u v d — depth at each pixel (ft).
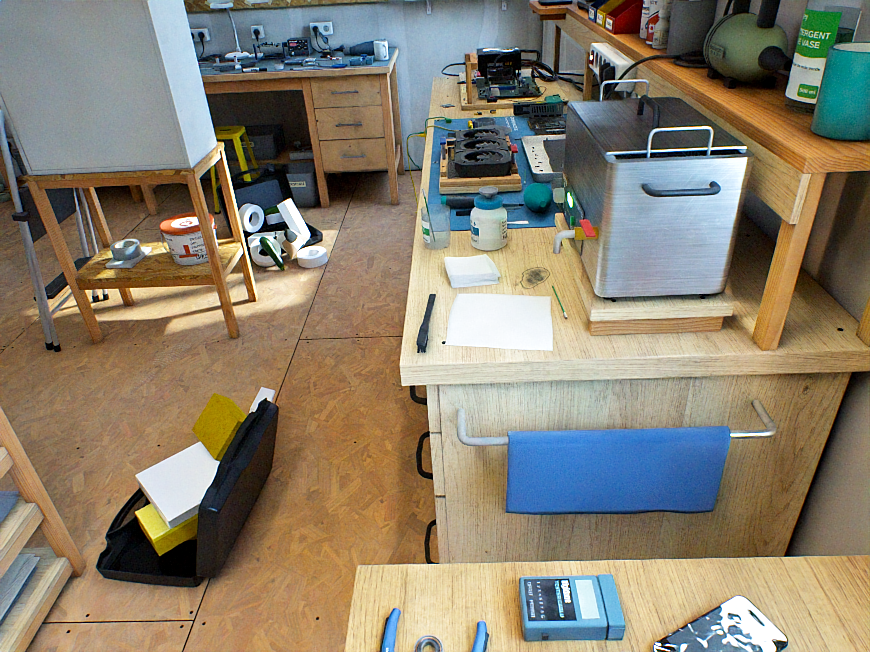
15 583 5.001
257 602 5.127
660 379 2.868
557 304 3.141
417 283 3.404
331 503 5.990
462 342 2.888
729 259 2.667
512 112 6.496
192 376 7.882
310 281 9.929
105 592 5.278
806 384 2.871
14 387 7.869
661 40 4.301
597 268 2.727
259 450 5.416
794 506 3.294
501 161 4.465
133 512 6.016
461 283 3.356
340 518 5.829
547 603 2.190
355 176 14.218
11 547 4.653
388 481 6.196
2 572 4.555
